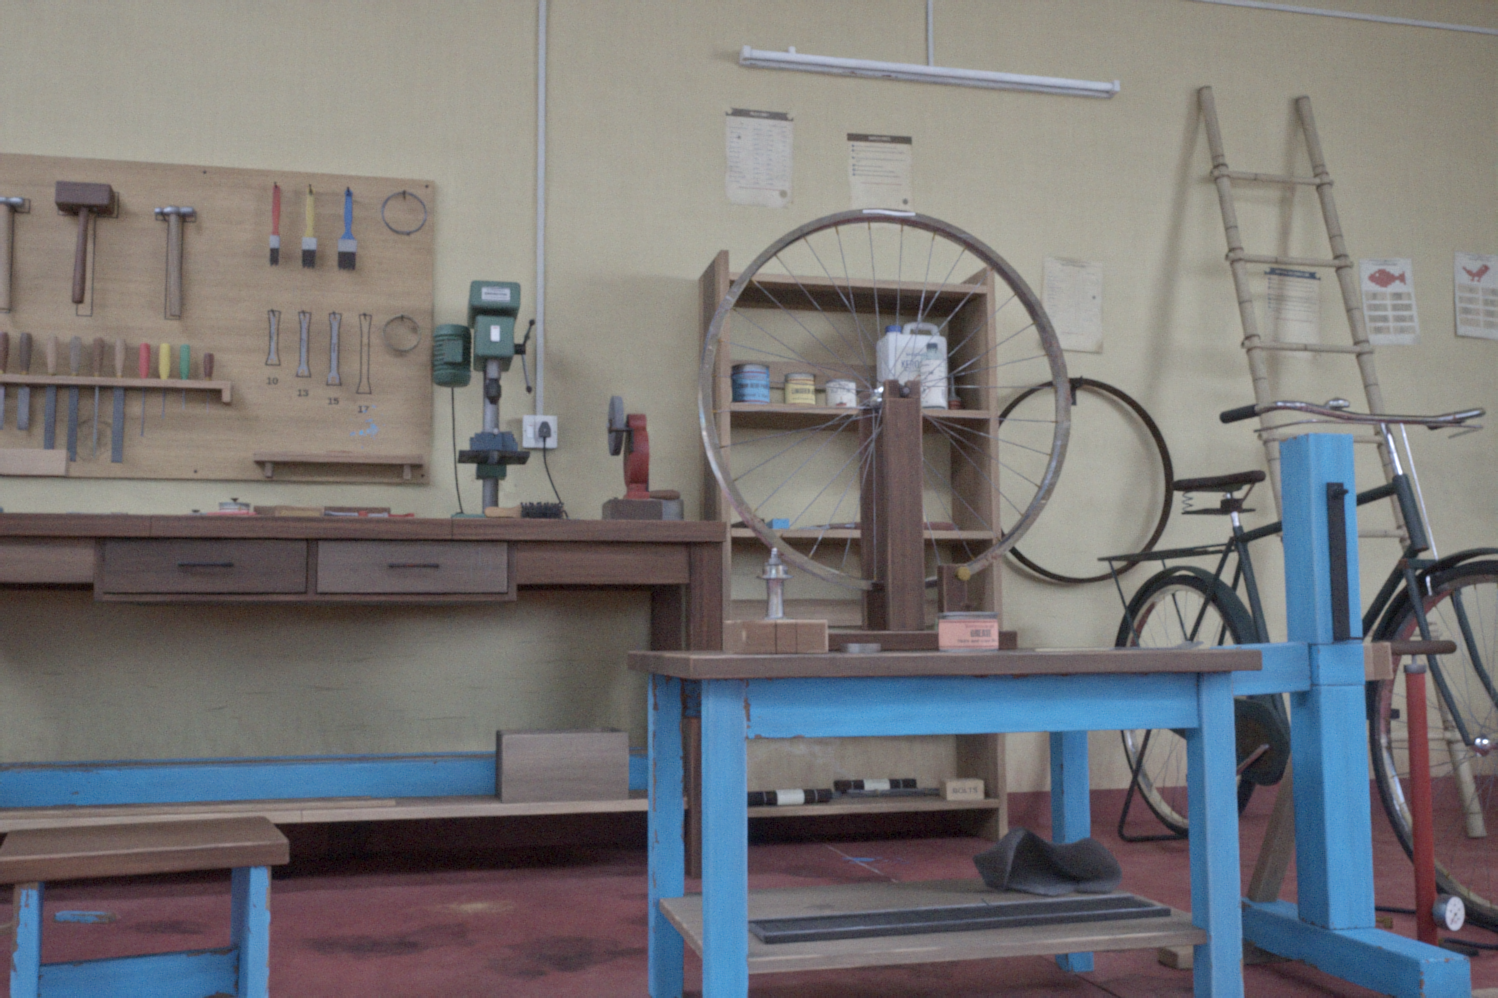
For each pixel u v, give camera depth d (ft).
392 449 12.472
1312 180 14.587
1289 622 7.562
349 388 12.433
